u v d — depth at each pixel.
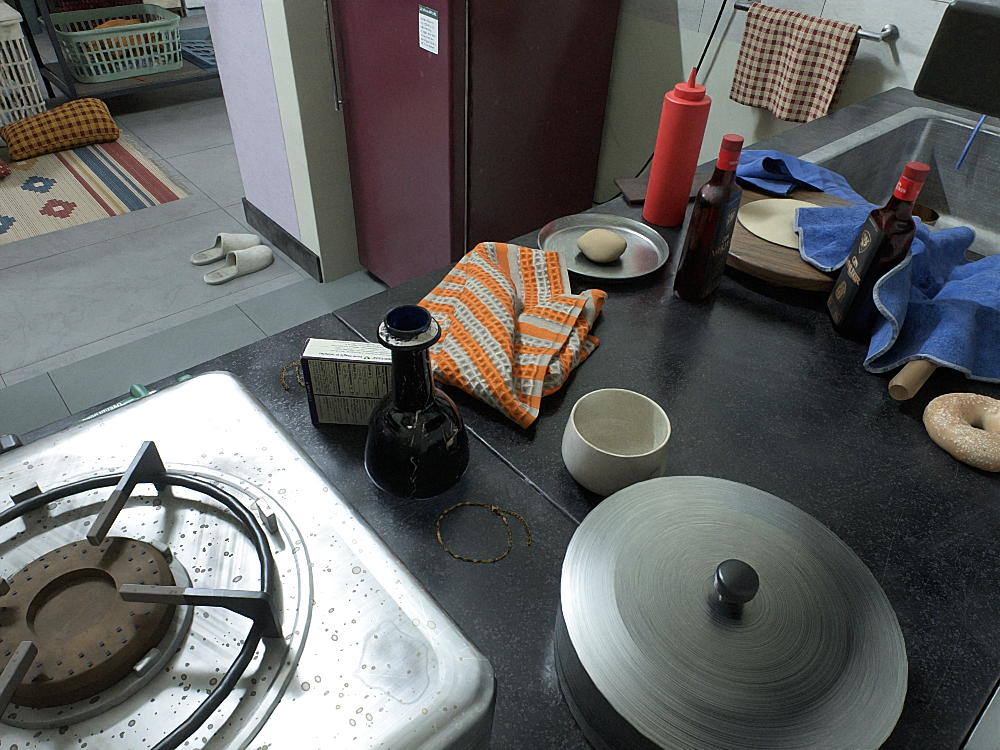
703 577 0.399
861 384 0.655
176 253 2.404
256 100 2.110
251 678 0.322
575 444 0.510
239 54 2.069
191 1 4.890
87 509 0.393
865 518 0.528
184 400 0.467
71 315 2.098
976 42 0.142
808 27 1.433
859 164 1.200
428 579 0.471
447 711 0.313
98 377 1.882
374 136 1.910
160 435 0.441
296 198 2.182
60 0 3.461
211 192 2.783
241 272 2.298
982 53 0.142
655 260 0.818
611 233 0.816
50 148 2.975
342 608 0.351
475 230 1.870
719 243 0.705
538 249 0.832
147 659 0.315
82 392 1.833
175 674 0.322
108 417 0.451
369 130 1.917
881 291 0.638
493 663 0.427
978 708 0.417
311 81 1.904
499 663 0.427
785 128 1.638
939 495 0.549
